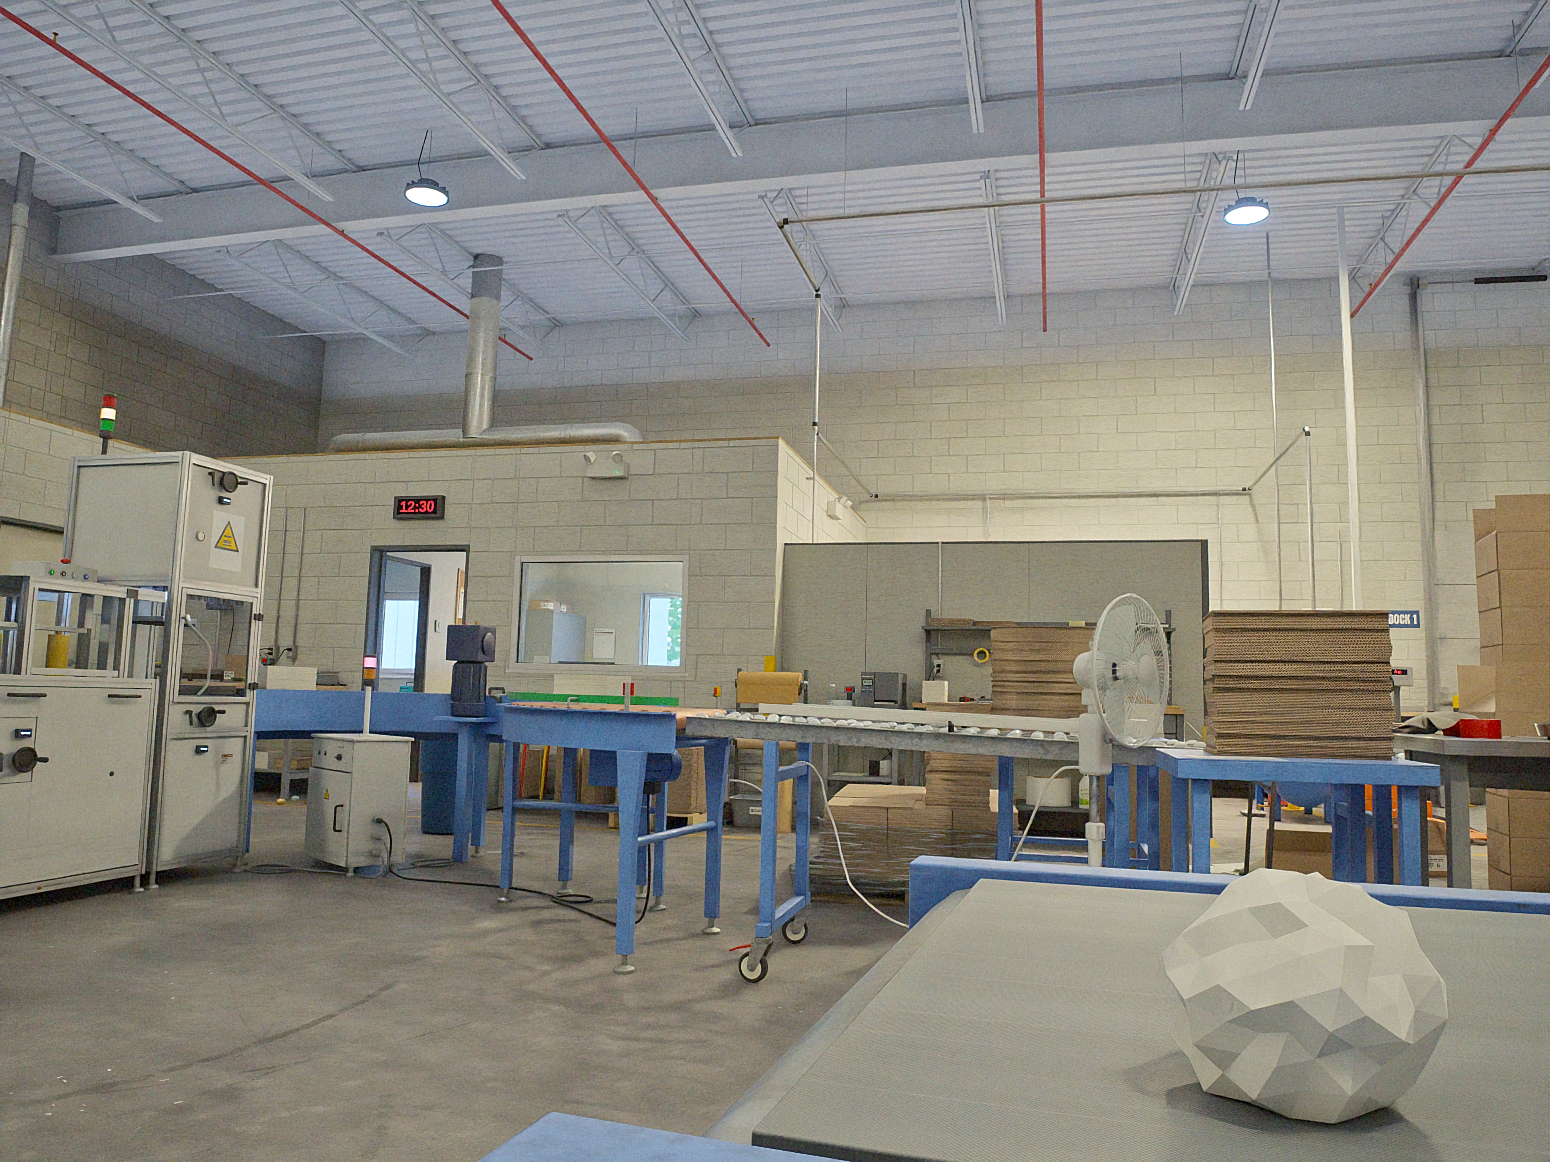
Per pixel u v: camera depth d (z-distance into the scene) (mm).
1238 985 271
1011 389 12170
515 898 4787
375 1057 2669
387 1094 2428
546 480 8863
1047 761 7879
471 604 8901
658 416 13194
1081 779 7806
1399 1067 261
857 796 5357
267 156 8438
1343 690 2756
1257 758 2703
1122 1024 344
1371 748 2725
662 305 12919
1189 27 7244
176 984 3228
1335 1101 257
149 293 11590
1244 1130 258
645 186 8623
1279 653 2807
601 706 4182
